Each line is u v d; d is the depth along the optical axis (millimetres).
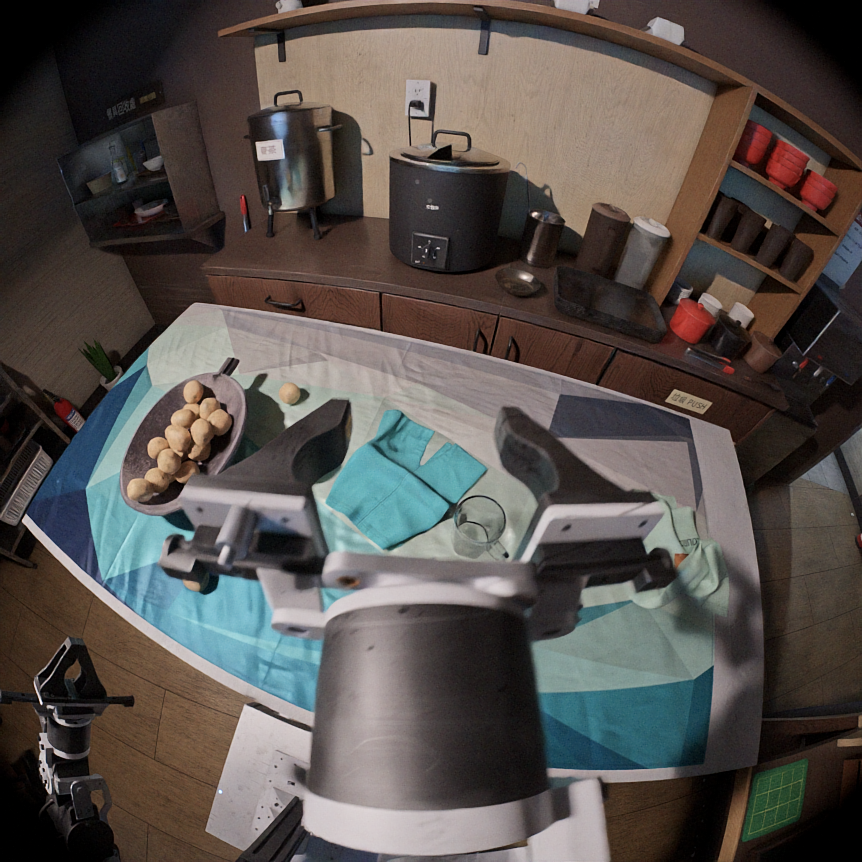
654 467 702
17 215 756
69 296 1264
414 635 63
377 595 71
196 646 433
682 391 911
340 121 885
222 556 78
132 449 541
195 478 93
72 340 1373
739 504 655
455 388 792
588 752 380
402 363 828
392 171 750
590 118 723
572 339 878
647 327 790
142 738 763
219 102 829
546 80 666
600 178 866
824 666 952
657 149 724
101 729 723
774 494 1618
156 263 1559
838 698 814
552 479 128
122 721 777
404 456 669
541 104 732
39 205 854
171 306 1841
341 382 780
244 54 677
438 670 57
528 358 972
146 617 442
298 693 419
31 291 1007
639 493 103
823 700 838
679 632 491
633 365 901
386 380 792
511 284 918
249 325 890
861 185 366
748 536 606
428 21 577
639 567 102
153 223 1237
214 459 616
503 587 80
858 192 385
